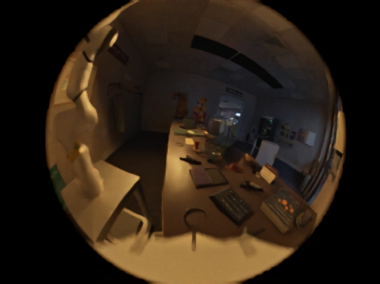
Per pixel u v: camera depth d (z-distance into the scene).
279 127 3.290
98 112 1.043
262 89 3.251
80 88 0.098
